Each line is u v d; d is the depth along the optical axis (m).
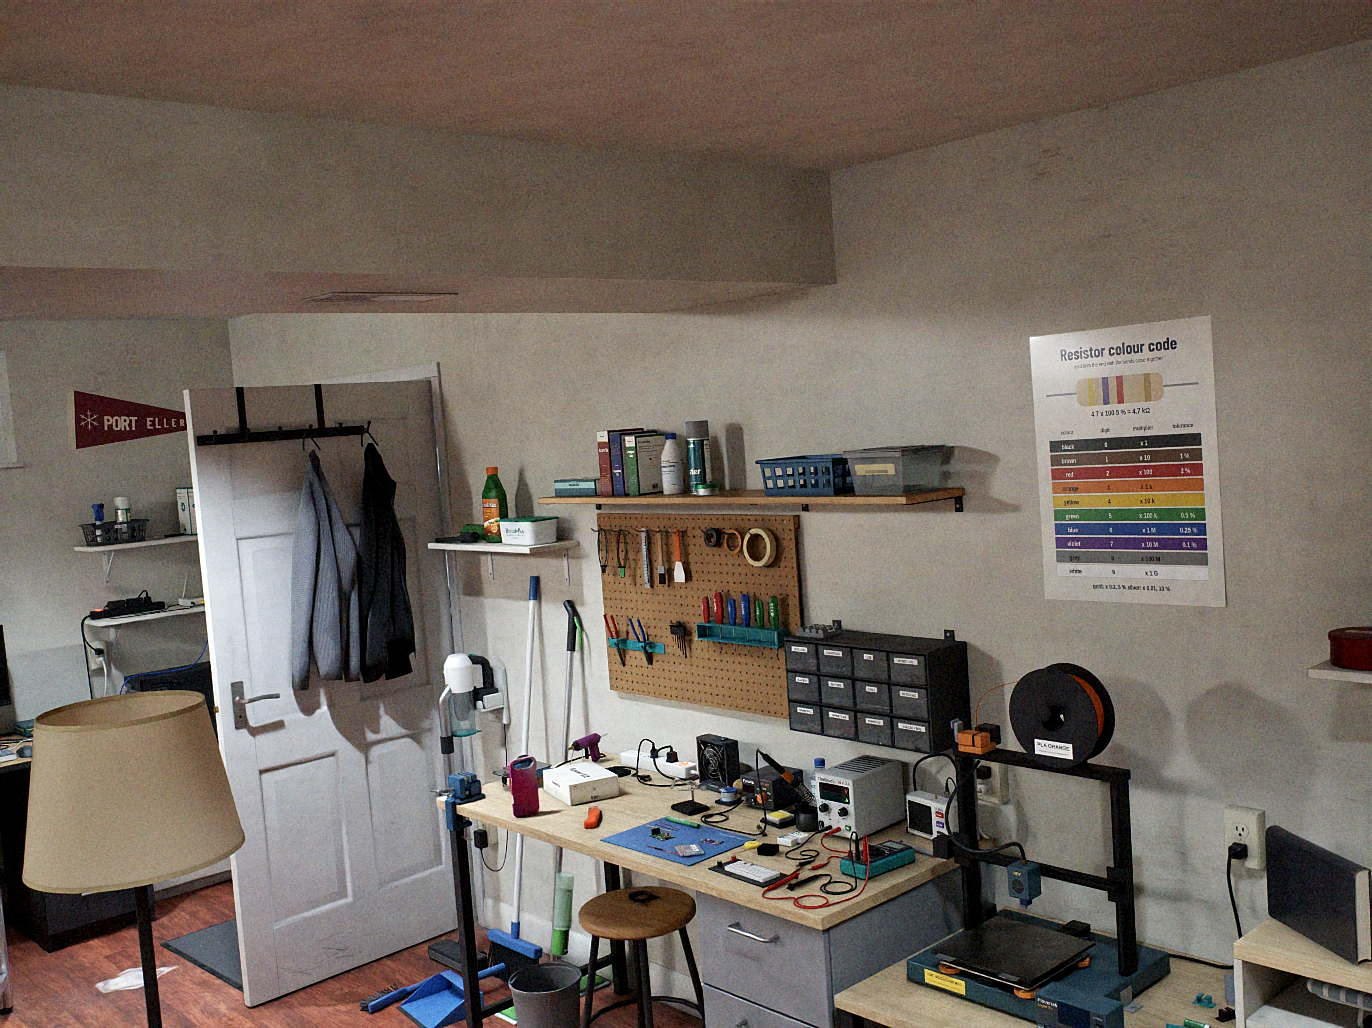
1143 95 2.705
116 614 5.617
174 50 1.940
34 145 2.079
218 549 4.252
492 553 4.638
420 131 2.544
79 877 1.965
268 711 4.382
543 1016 3.734
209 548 4.231
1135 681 2.857
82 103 2.127
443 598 4.851
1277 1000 2.374
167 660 5.864
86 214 2.133
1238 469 2.641
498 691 4.662
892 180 3.194
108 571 5.659
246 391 4.316
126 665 5.745
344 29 1.899
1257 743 2.671
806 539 3.526
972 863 2.884
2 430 5.523
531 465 4.411
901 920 2.935
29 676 5.481
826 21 2.031
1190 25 2.203
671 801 3.648
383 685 4.685
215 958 4.780
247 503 4.320
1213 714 2.734
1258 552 2.628
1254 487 2.621
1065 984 2.599
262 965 4.364
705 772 3.785
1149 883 2.883
